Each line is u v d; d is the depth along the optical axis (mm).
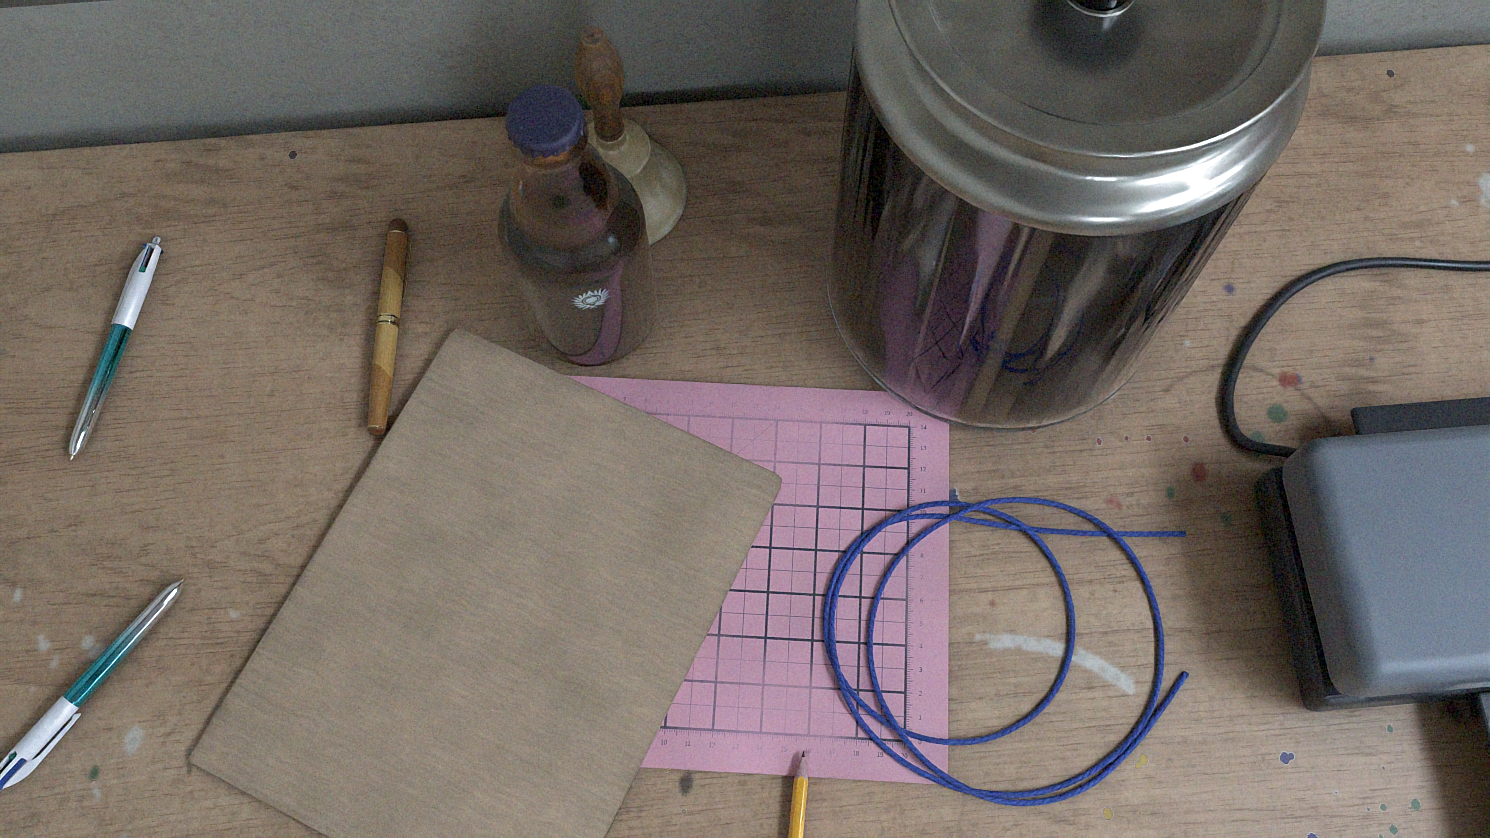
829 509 759
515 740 710
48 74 808
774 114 856
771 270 816
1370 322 802
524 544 748
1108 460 772
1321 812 702
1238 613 739
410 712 715
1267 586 745
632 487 760
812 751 711
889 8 588
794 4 805
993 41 557
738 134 851
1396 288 810
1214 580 746
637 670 723
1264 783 707
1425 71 865
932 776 703
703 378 791
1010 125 529
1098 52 555
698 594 737
